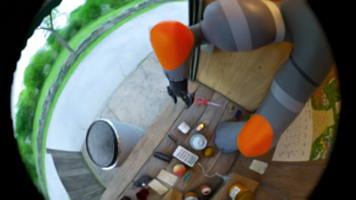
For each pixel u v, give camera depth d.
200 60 0.583
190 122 0.681
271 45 0.209
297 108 0.097
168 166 0.570
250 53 0.319
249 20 0.086
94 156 0.519
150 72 1.971
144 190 0.468
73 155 1.034
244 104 0.638
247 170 0.351
